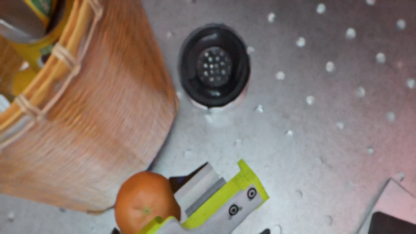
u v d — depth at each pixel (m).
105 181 0.458
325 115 0.589
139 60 0.388
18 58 0.571
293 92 0.590
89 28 0.275
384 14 0.595
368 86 0.591
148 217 0.380
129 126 0.415
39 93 0.261
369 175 0.586
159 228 0.304
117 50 0.333
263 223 0.582
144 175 0.387
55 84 0.268
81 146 0.356
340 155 0.587
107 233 0.580
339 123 0.597
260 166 0.585
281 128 0.588
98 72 0.314
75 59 0.271
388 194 0.573
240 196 0.315
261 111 0.601
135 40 0.372
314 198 0.584
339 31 0.594
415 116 0.589
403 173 0.586
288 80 0.591
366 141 0.588
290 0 0.595
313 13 0.595
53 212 0.581
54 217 0.581
